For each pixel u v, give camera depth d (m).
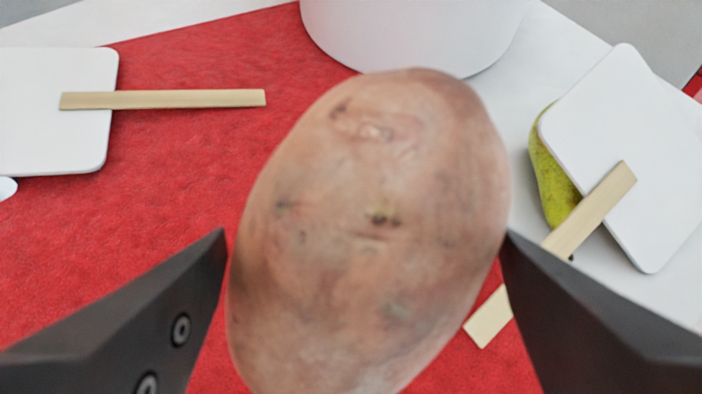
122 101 0.338
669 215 0.295
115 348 0.079
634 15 0.665
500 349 0.260
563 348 0.093
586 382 0.086
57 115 0.324
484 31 0.346
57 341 0.076
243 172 0.327
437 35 0.337
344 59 0.381
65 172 0.300
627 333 0.076
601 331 0.080
